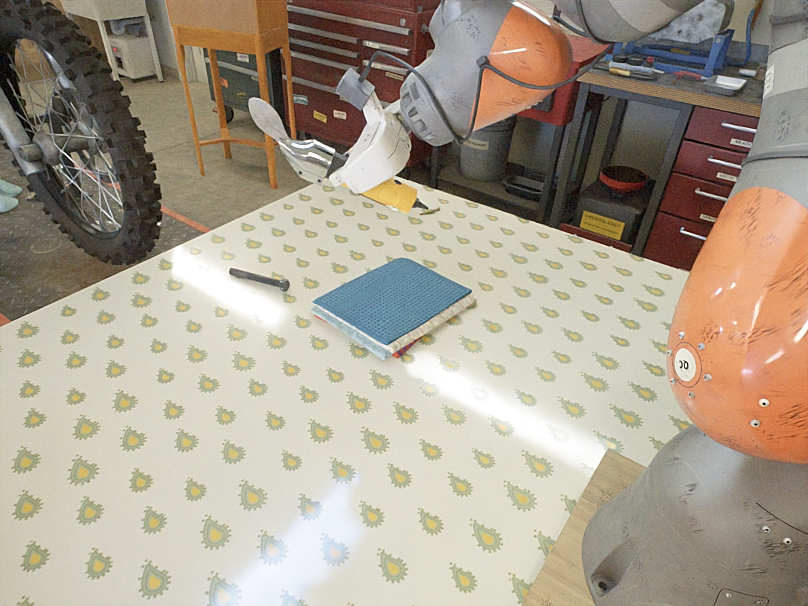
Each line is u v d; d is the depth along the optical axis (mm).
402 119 804
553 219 2789
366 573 703
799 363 398
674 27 2309
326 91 3500
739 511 528
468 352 1043
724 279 432
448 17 661
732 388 421
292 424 889
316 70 3470
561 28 662
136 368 976
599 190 2795
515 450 865
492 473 829
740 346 414
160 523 747
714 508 539
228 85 4024
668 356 486
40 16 1299
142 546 721
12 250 1835
